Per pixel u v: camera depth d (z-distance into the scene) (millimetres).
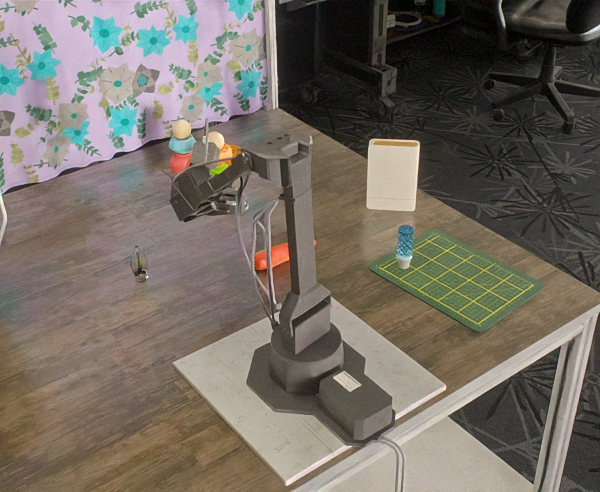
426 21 5046
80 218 2015
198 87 2326
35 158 2118
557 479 2040
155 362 1604
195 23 2237
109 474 1389
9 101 2025
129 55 2168
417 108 4428
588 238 3440
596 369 2820
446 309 1717
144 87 2244
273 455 1400
